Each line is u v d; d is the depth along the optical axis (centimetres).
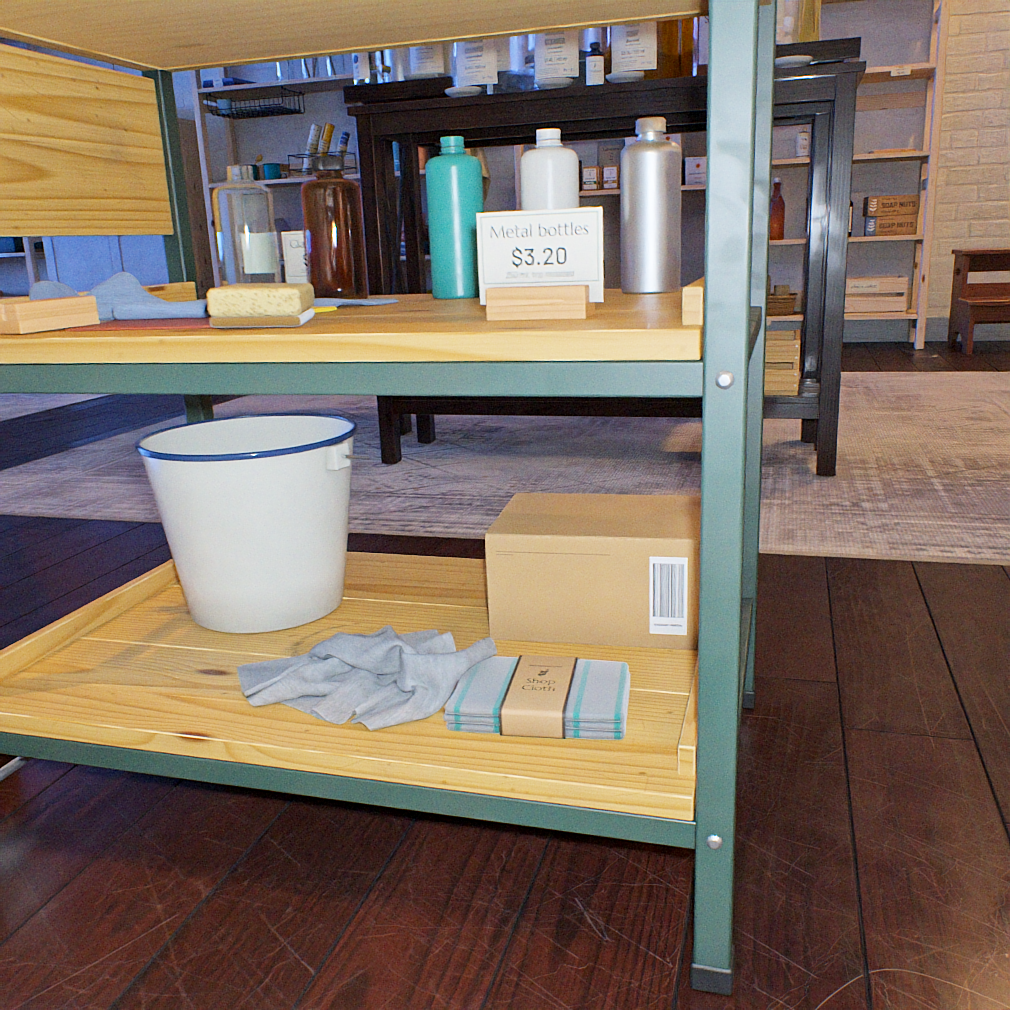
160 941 73.3
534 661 78.8
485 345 58.5
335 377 62.0
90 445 265.7
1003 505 174.0
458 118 201.0
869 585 139.4
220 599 91.4
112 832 87.4
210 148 495.0
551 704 71.4
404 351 60.1
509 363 58.4
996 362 351.4
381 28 90.0
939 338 420.6
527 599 87.1
